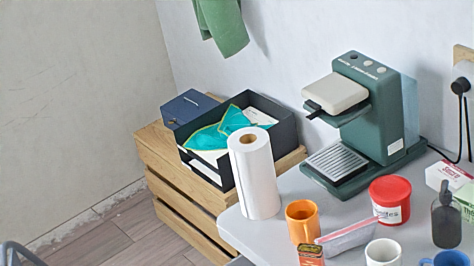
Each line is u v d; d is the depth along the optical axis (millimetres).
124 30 3180
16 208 3182
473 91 1909
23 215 3215
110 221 3303
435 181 2030
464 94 1939
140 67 3295
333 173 2073
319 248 1843
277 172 2715
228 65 2974
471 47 1936
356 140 2149
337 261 1902
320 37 2419
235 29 2631
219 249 2890
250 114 2834
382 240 1808
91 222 3318
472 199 1900
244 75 2913
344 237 1872
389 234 1947
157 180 3039
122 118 3336
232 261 2678
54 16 2969
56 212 3309
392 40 2158
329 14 2328
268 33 2644
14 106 3007
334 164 2103
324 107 1958
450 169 2030
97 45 3130
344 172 2106
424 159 2158
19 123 3047
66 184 3287
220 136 2719
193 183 2756
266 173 1993
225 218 2096
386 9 2117
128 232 3228
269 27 2622
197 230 3168
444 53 2021
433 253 1872
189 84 3329
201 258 3034
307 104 1985
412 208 2009
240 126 2732
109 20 3120
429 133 2220
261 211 2049
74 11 3012
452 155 2152
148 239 3173
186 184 2814
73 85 3131
